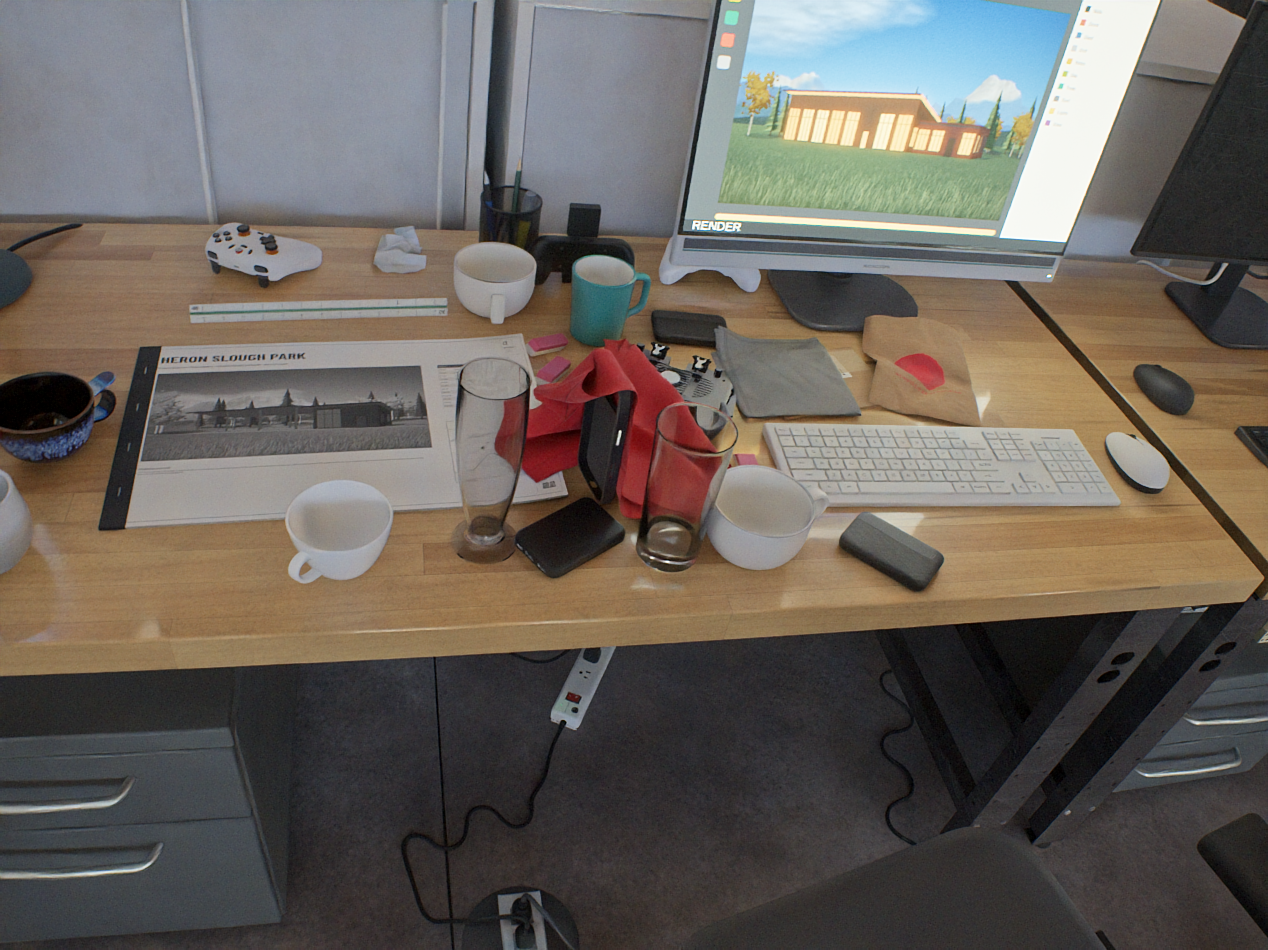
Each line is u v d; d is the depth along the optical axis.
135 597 0.823
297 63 1.261
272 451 0.984
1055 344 1.401
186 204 1.345
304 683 1.657
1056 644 1.666
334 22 1.234
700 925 1.431
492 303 1.163
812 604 0.932
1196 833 1.665
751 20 1.071
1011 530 1.060
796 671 1.832
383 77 1.296
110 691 0.957
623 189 1.460
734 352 1.239
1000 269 1.351
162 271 1.218
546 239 1.264
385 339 1.169
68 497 0.900
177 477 0.936
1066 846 1.614
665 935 1.412
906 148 1.206
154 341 1.103
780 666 1.836
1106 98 1.212
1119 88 1.206
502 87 1.434
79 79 1.198
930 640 1.940
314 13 1.221
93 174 1.288
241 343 1.123
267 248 1.196
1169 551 1.072
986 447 1.150
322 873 1.408
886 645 1.738
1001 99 1.187
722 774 1.638
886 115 1.173
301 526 0.869
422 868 1.438
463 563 0.910
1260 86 1.245
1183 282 1.619
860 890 0.988
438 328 1.202
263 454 0.979
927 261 1.319
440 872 1.437
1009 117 1.205
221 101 1.275
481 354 1.164
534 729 1.654
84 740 0.918
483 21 1.245
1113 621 1.161
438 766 1.574
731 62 1.097
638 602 0.903
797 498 0.967
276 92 1.282
